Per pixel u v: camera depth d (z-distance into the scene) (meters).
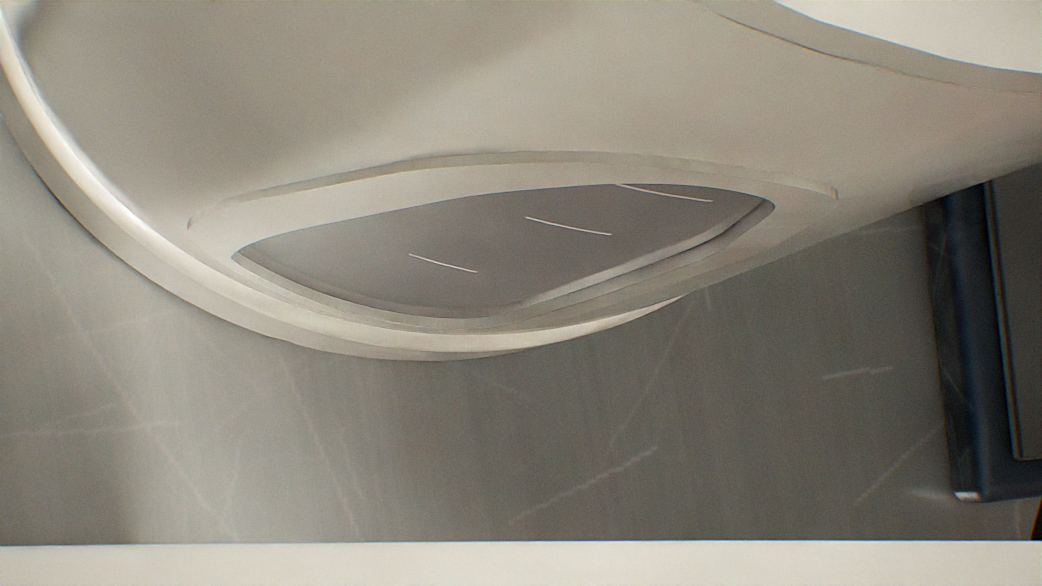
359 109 0.214
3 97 0.345
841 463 0.399
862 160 0.189
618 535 0.384
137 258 0.350
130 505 0.357
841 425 0.399
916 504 0.403
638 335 0.388
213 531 0.361
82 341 0.357
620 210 0.223
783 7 0.151
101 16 0.255
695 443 0.390
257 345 0.366
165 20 0.232
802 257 0.400
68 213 0.358
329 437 0.369
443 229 0.252
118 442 0.357
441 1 0.175
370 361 0.372
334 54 0.202
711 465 0.390
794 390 0.397
